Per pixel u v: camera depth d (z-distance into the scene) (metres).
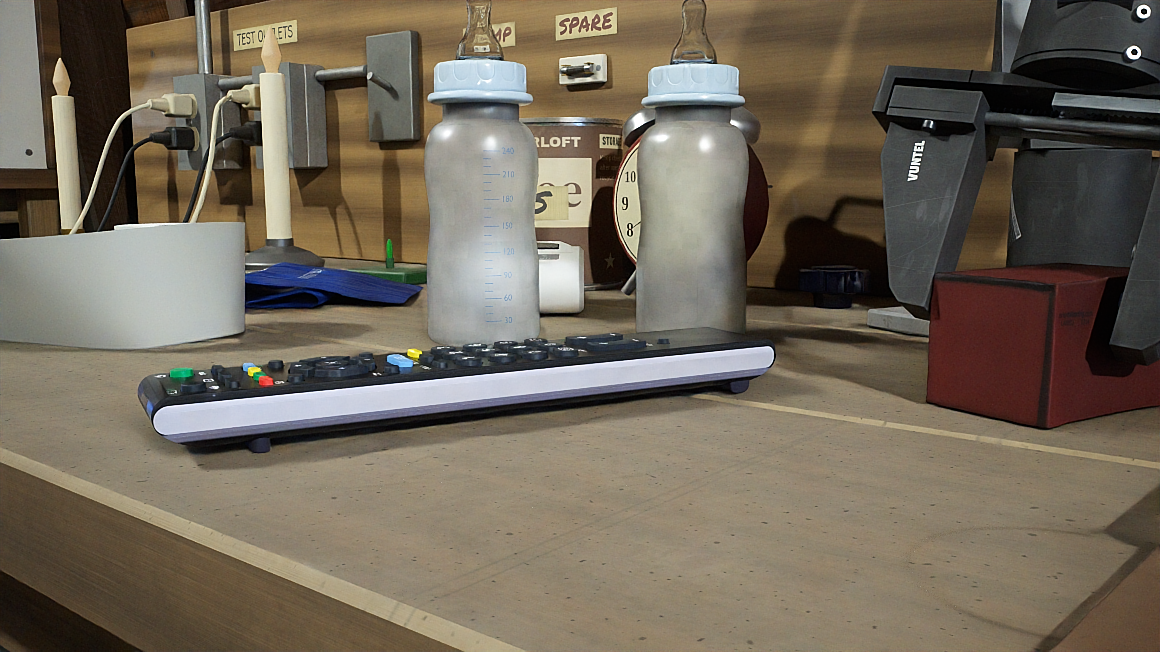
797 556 0.231
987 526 0.250
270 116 1.013
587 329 0.591
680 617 0.198
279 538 0.244
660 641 0.188
